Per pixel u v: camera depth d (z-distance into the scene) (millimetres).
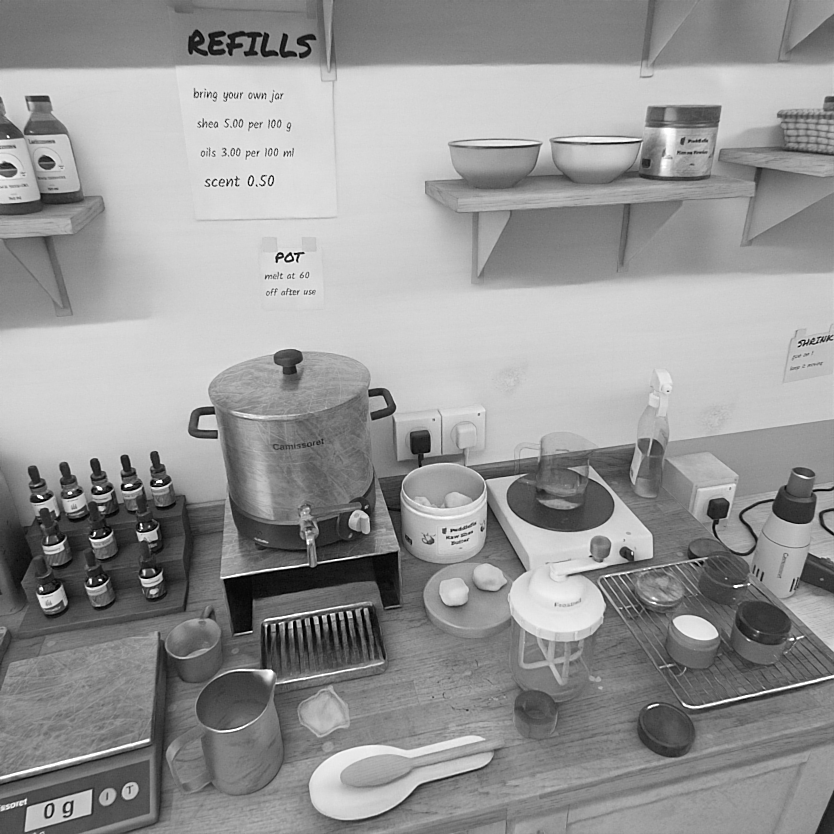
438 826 727
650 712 816
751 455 1438
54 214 785
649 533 1090
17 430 1046
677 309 1230
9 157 754
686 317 1243
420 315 1118
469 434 1176
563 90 1010
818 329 1328
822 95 1110
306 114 940
